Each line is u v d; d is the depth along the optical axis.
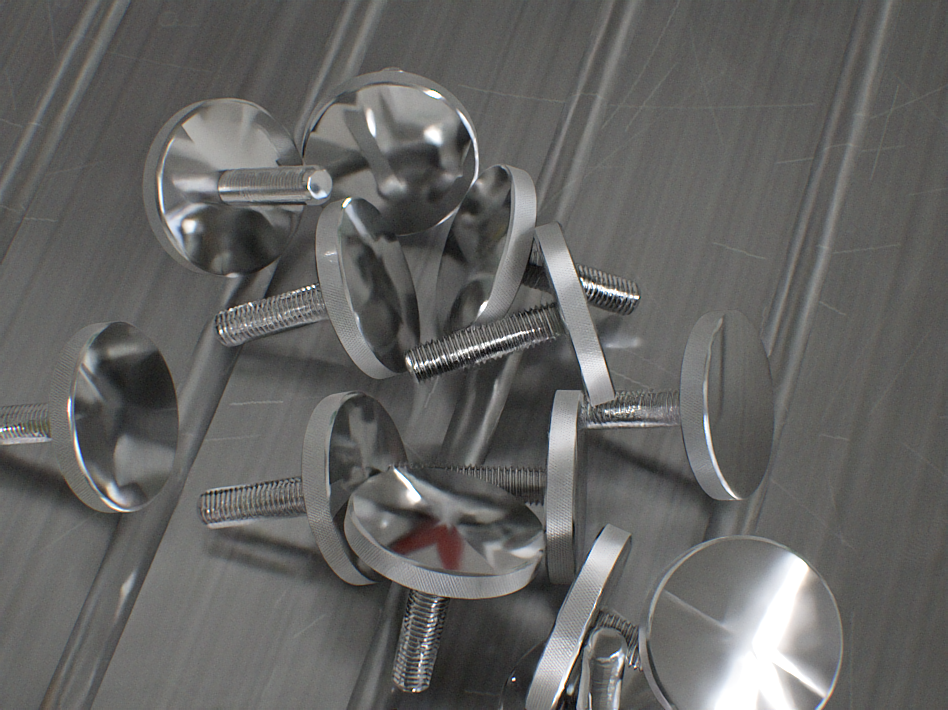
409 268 0.427
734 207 0.434
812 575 0.361
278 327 0.409
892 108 0.445
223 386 0.413
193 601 0.393
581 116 0.441
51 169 0.437
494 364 0.413
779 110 0.445
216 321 0.412
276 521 0.401
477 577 0.357
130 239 0.429
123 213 0.432
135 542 0.395
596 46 0.449
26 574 0.395
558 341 0.419
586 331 0.382
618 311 0.417
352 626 0.391
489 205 0.406
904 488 0.404
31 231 0.430
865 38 0.450
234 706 0.383
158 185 0.406
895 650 0.389
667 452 0.408
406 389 0.414
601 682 0.359
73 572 0.395
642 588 0.395
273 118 0.419
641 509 0.402
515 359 0.415
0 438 0.398
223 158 0.414
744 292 0.424
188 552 0.397
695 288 0.425
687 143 0.441
